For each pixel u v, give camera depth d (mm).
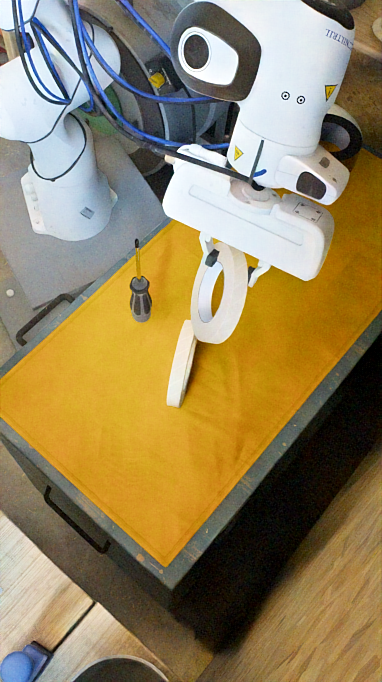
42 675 610
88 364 965
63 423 919
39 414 924
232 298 724
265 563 1382
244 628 1105
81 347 978
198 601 1340
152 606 1332
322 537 991
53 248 1235
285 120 595
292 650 491
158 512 862
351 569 514
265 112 599
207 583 1358
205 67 595
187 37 594
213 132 1938
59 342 982
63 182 1116
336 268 1065
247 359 977
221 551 1392
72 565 1367
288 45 554
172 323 1003
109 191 1252
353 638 341
